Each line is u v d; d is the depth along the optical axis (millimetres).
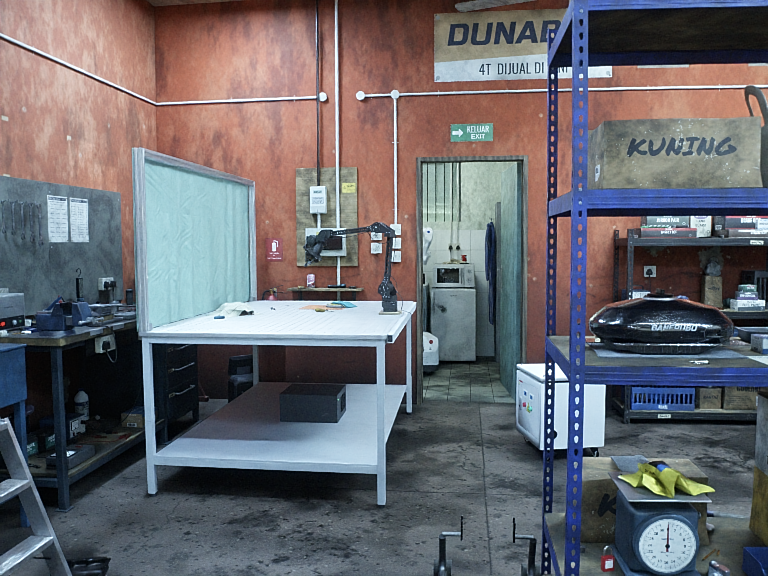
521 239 5339
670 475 1945
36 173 4008
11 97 3766
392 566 2712
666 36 2157
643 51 2328
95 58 4645
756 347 2044
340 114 5393
